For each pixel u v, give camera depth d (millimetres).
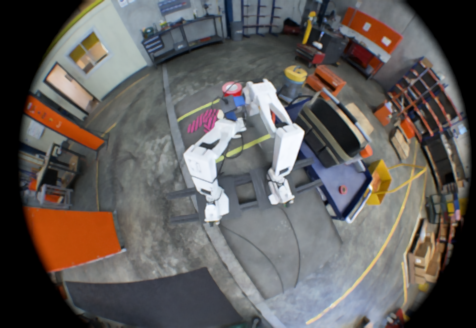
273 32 3120
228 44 2529
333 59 2059
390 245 782
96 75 1346
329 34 1355
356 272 754
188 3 1320
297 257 341
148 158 1301
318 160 618
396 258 659
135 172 1233
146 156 1311
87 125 1716
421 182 1057
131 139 1419
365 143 1381
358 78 2207
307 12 2329
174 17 1522
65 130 587
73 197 994
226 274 876
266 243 368
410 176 1140
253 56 2163
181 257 920
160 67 2233
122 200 1094
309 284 792
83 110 1651
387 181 990
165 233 1002
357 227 975
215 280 846
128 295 586
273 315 661
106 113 1758
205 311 674
